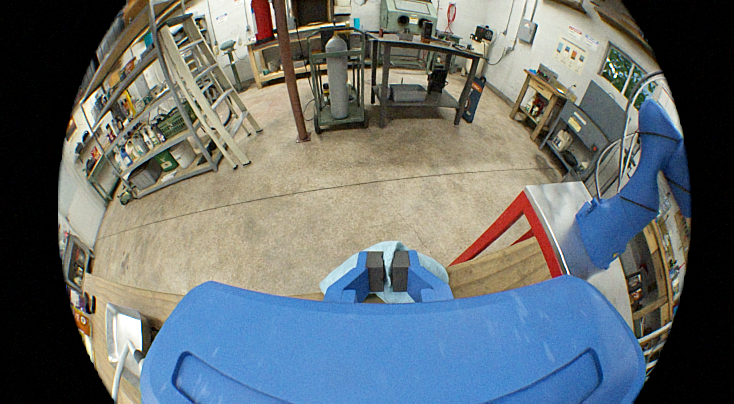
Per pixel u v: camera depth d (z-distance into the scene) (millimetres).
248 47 1935
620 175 156
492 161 1687
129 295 126
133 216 1085
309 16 2101
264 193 1344
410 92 1621
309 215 1255
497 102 2706
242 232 1150
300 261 1076
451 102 1816
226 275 970
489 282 211
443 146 1742
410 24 2211
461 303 58
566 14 714
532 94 2150
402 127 1879
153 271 843
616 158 934
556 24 1009
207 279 931
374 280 98
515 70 2305
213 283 66
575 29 744
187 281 888
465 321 50
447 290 73
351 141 1707
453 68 3287
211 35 1691
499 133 2037
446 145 1756
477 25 2533
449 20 2444
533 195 325
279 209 1270
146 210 1160
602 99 882
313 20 2183
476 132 1967
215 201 1282
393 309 59
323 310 59
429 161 1603
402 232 1216
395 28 2258
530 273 215
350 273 90
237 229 1159
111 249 740
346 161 1554
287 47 993
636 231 113
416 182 1457
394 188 1413
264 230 1172
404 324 53
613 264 219
